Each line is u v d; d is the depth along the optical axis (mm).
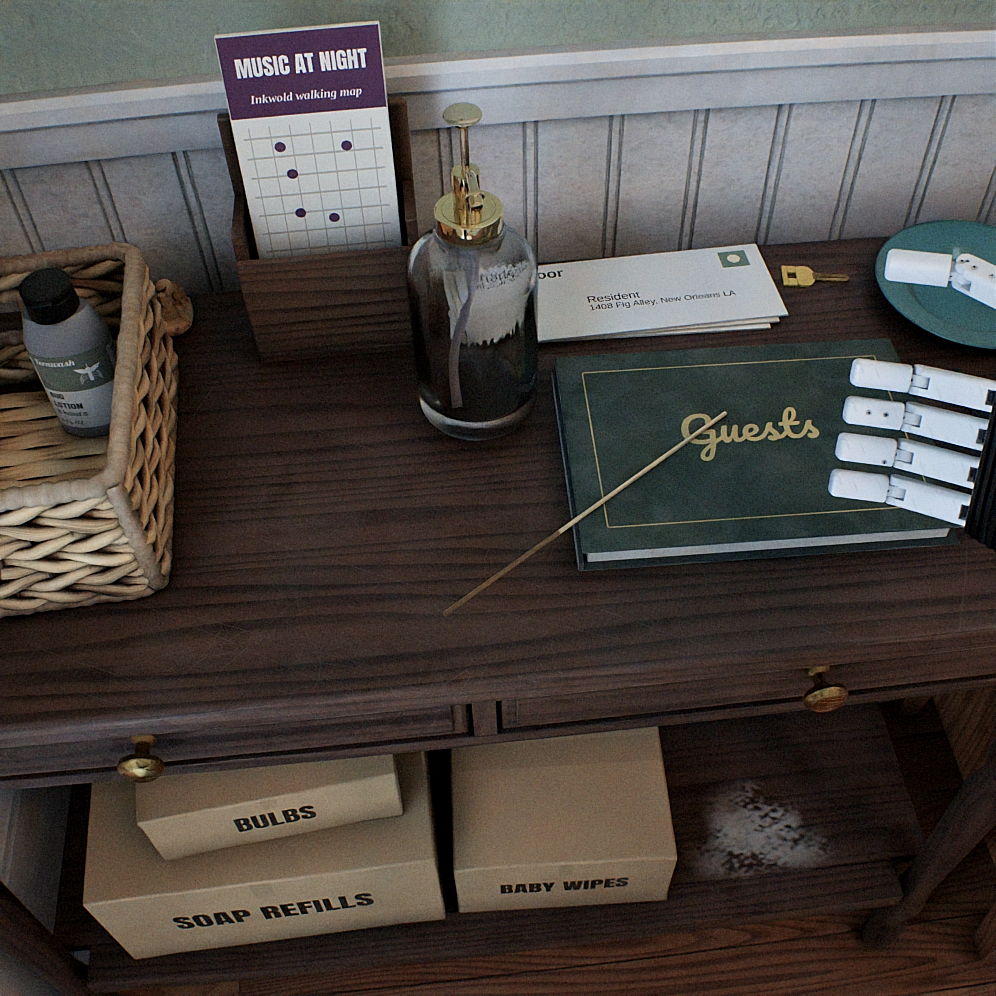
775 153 846
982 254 855
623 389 753
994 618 656
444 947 1126
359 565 691
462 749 1135
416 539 703
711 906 1146
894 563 683
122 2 700
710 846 1187
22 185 797
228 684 640
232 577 688
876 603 665
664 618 662
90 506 604
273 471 742
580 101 782
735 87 785
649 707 737
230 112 687
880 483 580
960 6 761
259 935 1110
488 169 832
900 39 763
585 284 844
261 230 748
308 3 716
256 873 1006
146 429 676
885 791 1220
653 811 1088
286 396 785
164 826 958
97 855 1018
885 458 575
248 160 712
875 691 762
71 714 629
